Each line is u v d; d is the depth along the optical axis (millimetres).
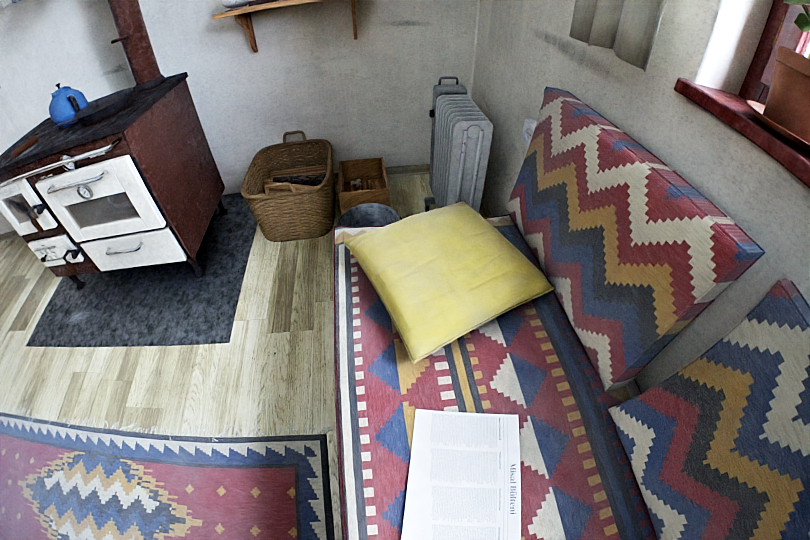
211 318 1250
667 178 441
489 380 640
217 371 1093
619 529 410
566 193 679
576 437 539
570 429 551
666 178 442
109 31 1069
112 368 1065
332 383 1076
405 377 646
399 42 1402
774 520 192
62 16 928
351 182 1782
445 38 1407
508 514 452
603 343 580
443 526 447
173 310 1274
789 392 229
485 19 1265
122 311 1261
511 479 493
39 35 938
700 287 382
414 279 696
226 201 1816
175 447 879
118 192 960
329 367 1118
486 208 1626
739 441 276
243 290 1360
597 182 575
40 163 821
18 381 952
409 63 1484
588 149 597
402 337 655
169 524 704
